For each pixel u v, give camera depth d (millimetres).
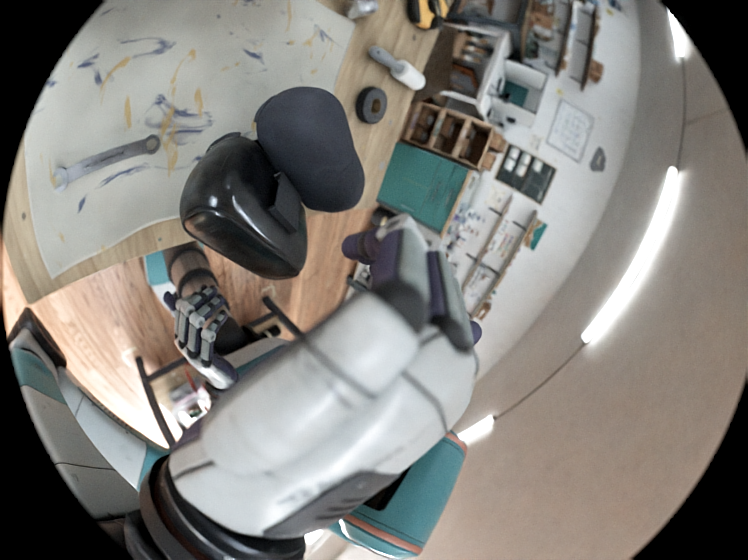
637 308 664
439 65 1123
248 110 229
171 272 464
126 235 150
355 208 627
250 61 176
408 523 138
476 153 2080
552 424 899
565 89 1260
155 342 822
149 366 790
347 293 2926
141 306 690
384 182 2131
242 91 201
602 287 1154
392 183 2089
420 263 57
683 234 344
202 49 110
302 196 324
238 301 1410
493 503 735
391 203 2160
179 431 1123
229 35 123
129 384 620
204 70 135
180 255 480
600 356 843
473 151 2090
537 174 1803
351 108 391
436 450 244
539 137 1662
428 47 421
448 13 1117
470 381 55
